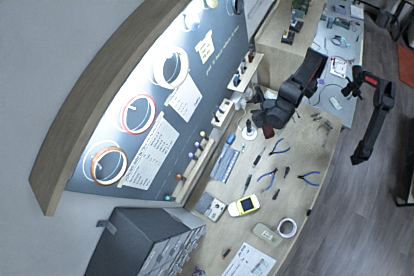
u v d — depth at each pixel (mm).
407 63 1540
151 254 431
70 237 357
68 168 209
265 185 882
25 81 180
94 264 435
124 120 349
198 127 695
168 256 577
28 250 247
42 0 144
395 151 1380
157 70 361
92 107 217
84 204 374
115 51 245
